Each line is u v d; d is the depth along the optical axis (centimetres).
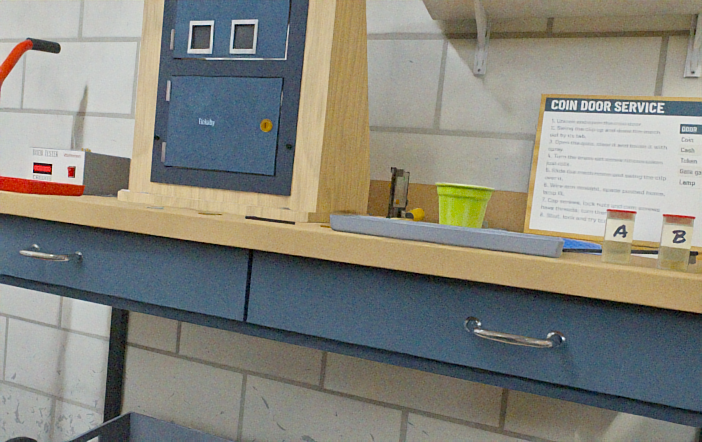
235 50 94.5
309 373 138.1
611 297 57.3
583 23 114.1
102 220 81.2
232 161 95.4
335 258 68.2
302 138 91.3
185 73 98.9
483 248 65.6
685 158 101.5
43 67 167.7
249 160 94.2
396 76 128.6
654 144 104.0
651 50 110.0
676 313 57.8
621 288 56.9
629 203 101.8
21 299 173.0
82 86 162.4
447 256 63.2
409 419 129.1
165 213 77.2
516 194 117.8
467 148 123.1
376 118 130.5
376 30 130.0
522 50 118.6
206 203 94.7
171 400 153.2
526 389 65.2
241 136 94.7
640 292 56.3
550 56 116.6
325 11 89.4
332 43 89.3
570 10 110.2
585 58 114.2
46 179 111.8
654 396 58.7
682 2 101.0
